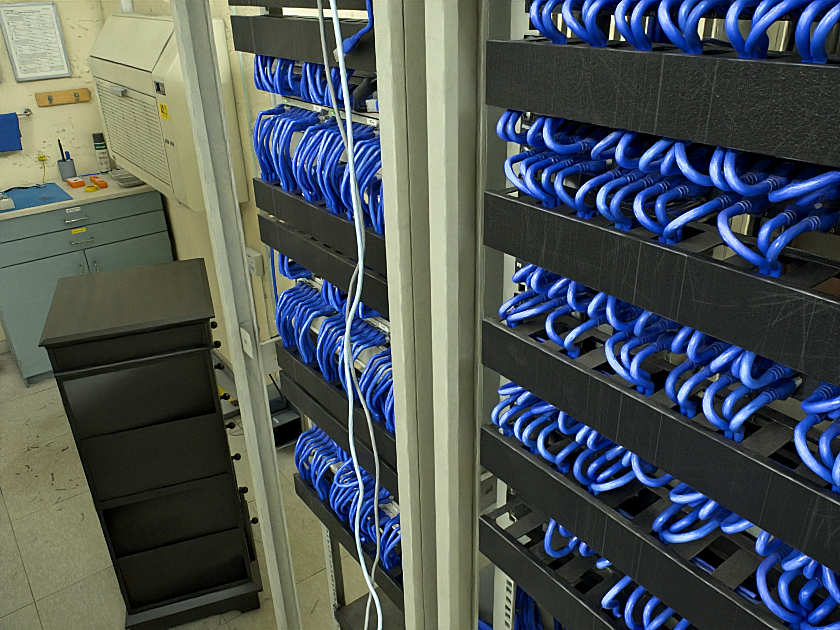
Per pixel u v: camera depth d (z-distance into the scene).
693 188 0.463
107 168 3.543
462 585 0.842
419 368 0.757
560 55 0.468
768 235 0.399
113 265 3.347
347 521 1.234
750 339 0.415
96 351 1.630
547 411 0.597
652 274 0.459
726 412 0.454
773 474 0.429
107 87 2.816
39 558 2.332
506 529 0.717
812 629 0.442
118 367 1.659
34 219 3.070
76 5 3.309
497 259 0.796
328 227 0.926
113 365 1.640
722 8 0.416
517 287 0.675
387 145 0.644
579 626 0.641
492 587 1.037
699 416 0.485
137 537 1.882
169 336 1.673
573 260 0.513
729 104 0.383
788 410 1.123
